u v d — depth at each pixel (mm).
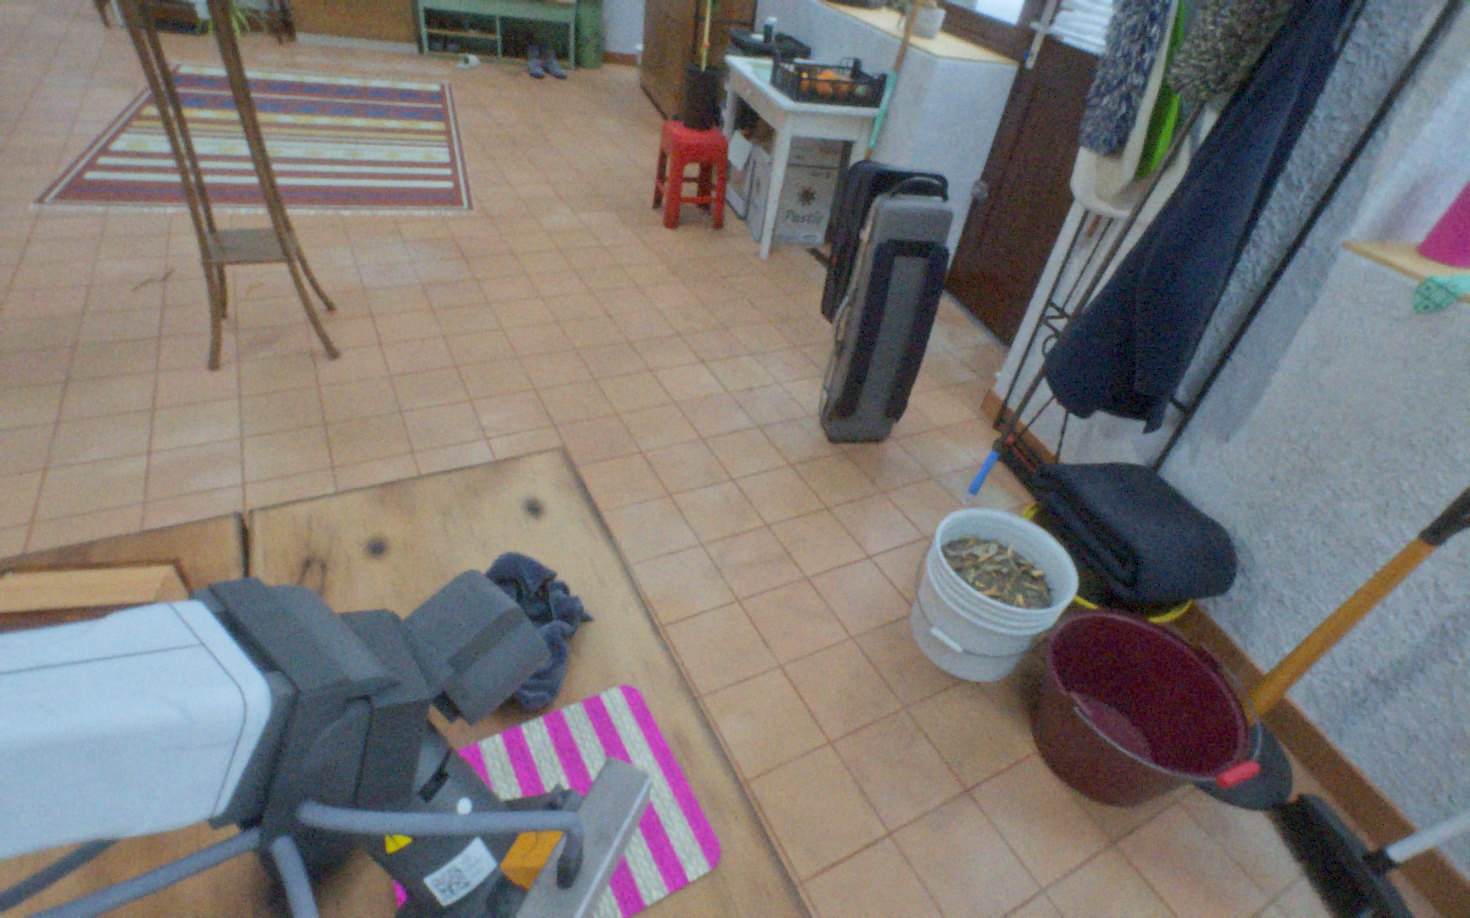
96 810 224
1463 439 1295
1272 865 1407
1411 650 1393
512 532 757
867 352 2046
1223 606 1746
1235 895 1352
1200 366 1756
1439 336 1316
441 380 2271
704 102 3259
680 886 512
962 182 3033
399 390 2202
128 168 3166
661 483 2034
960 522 1698
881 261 1910
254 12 5218
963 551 1672
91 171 3091
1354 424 1452
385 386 2208
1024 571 1647
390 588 681
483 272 2870
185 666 241
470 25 5560
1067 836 1393
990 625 1518
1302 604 1573
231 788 253
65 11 4971
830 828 1343
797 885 1261
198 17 5197
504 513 777
